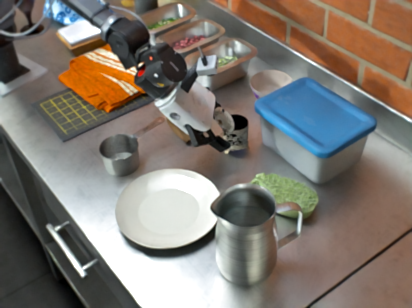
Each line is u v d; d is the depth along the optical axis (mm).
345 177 1121
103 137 1240
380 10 1075
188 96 1083
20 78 1407
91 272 1775
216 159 1174
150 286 947
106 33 1032
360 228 1023
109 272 1008
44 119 1291
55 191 1121
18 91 1382
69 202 1098
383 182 1107
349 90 1227
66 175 1154
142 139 1230
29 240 2189
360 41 1152
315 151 1035
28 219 1950
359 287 931
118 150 1190
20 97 1363
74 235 1224
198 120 1080
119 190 1117
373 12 1095
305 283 940
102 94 1317
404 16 1036
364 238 1006
